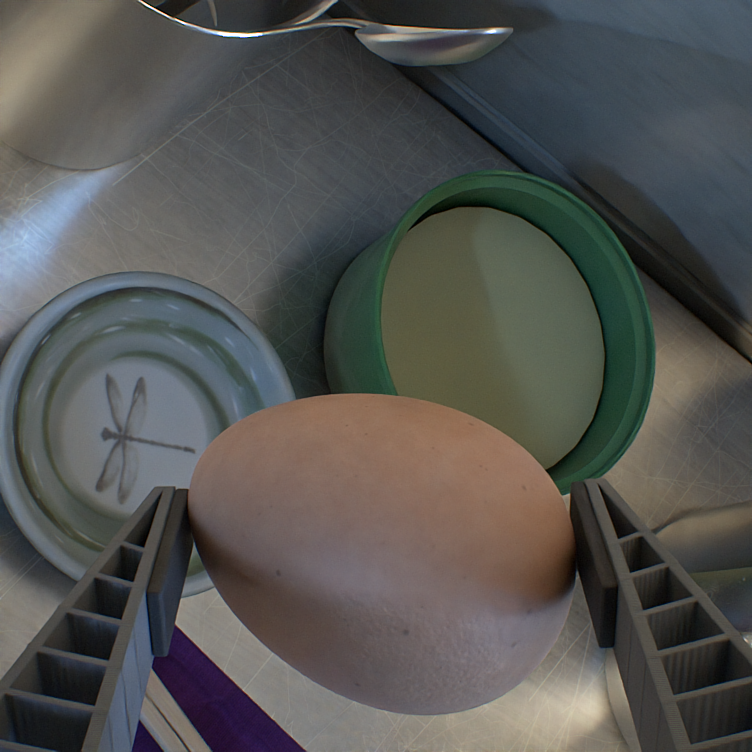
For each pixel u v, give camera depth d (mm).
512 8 457
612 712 508
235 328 437
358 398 196
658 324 546
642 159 494
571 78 474
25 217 432
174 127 461
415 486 182
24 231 431
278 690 448
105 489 423
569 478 458
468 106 514
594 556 185
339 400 196
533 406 478
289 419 194
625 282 482
